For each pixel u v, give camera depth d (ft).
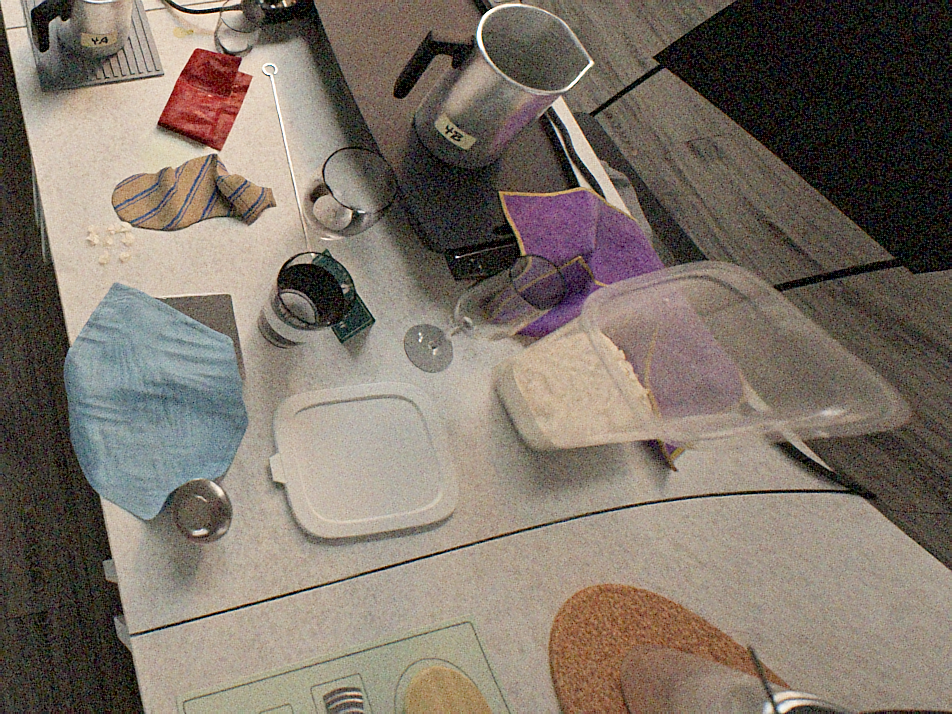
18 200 5.611
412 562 2.390
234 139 3.083
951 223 3.500
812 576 2.479
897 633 2.445
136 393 2.529
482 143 2.709
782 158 3.815
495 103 2.522
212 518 2.401
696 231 5.849
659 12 6.900
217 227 2.892
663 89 6.487
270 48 3.312
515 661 2.282
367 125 2.898
